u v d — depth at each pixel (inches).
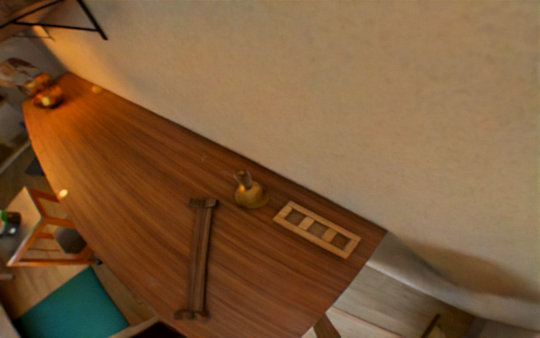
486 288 13.69
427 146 6.32
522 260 7.11
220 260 14.45
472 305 23.80
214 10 5.22
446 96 4.27
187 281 13.49
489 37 2.27
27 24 5.26
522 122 3.25
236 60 7.60
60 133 22.71
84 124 23.26
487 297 15.75
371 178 10.56
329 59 5.43
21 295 31.33
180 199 17.08
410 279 31.32
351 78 5.70
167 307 12.26
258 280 13.68
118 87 22.95
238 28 5.74
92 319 31.61
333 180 13.54
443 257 13.84
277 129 11.54
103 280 37.70
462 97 3.97
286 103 8.85
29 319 27.70
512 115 3.33
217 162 19.03
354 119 7.43
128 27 8.24
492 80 3.03
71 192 17.40
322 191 16.55
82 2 6.67
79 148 20.75
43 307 30.78
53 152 20.69
